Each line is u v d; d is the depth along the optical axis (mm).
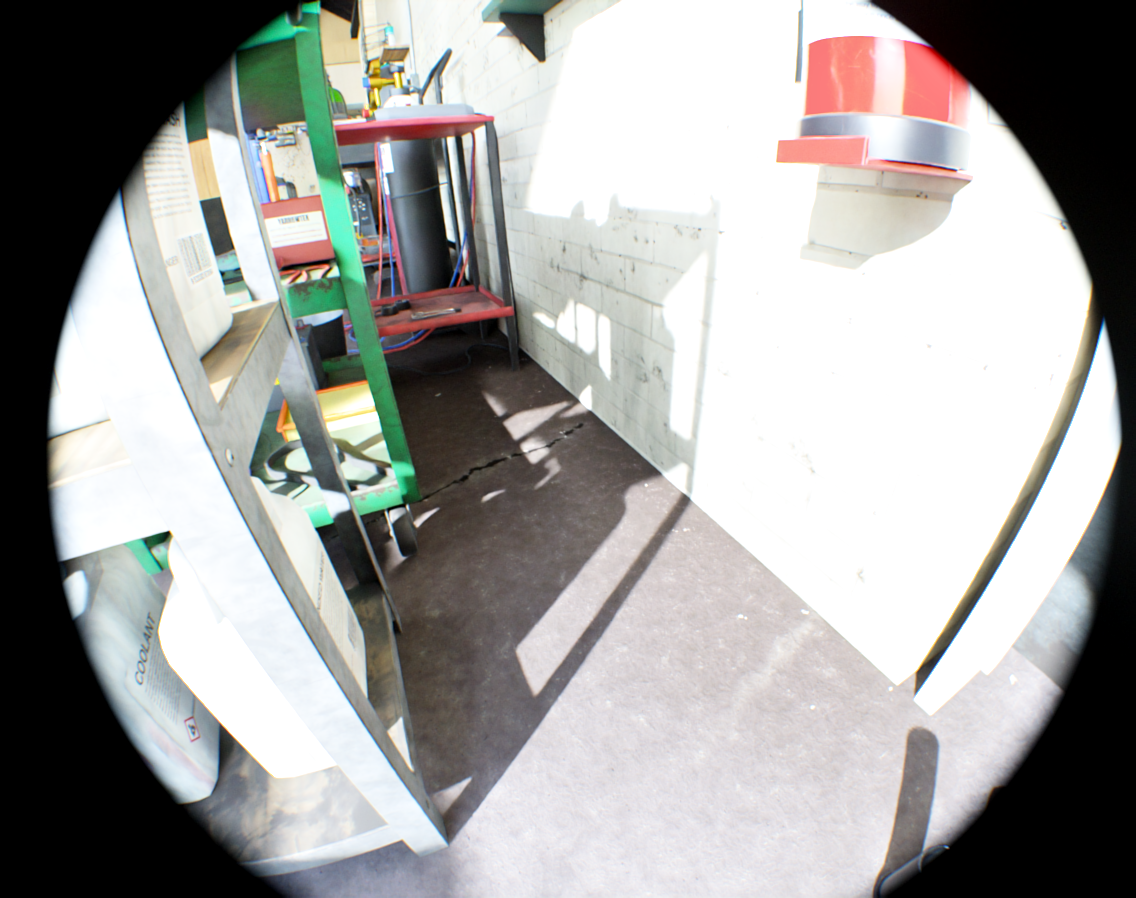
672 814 489
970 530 467
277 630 249
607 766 540
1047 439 418
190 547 206
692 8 602
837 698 595
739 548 855
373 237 3025
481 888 428
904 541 550
